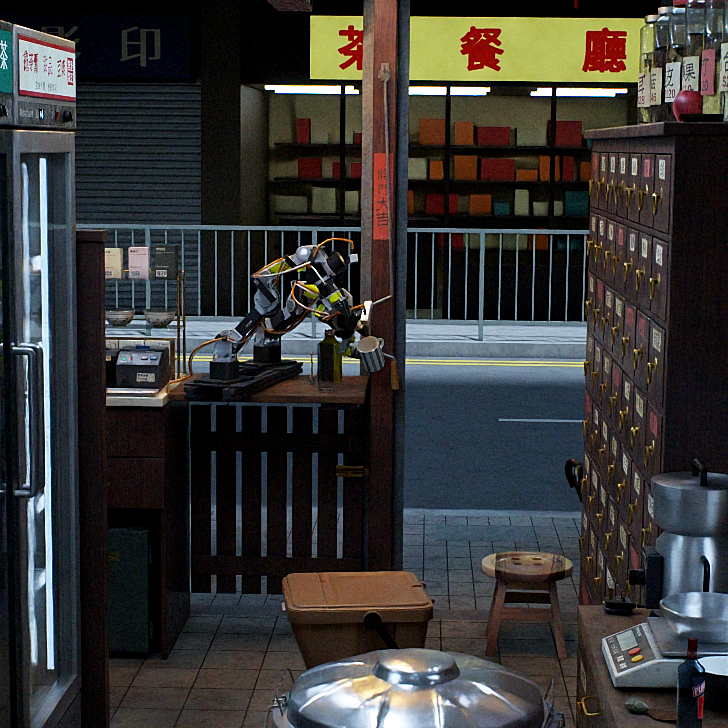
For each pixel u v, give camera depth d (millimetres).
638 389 3477
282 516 5975
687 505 2858
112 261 5802
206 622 5966
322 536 5979
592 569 4346
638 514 3429
